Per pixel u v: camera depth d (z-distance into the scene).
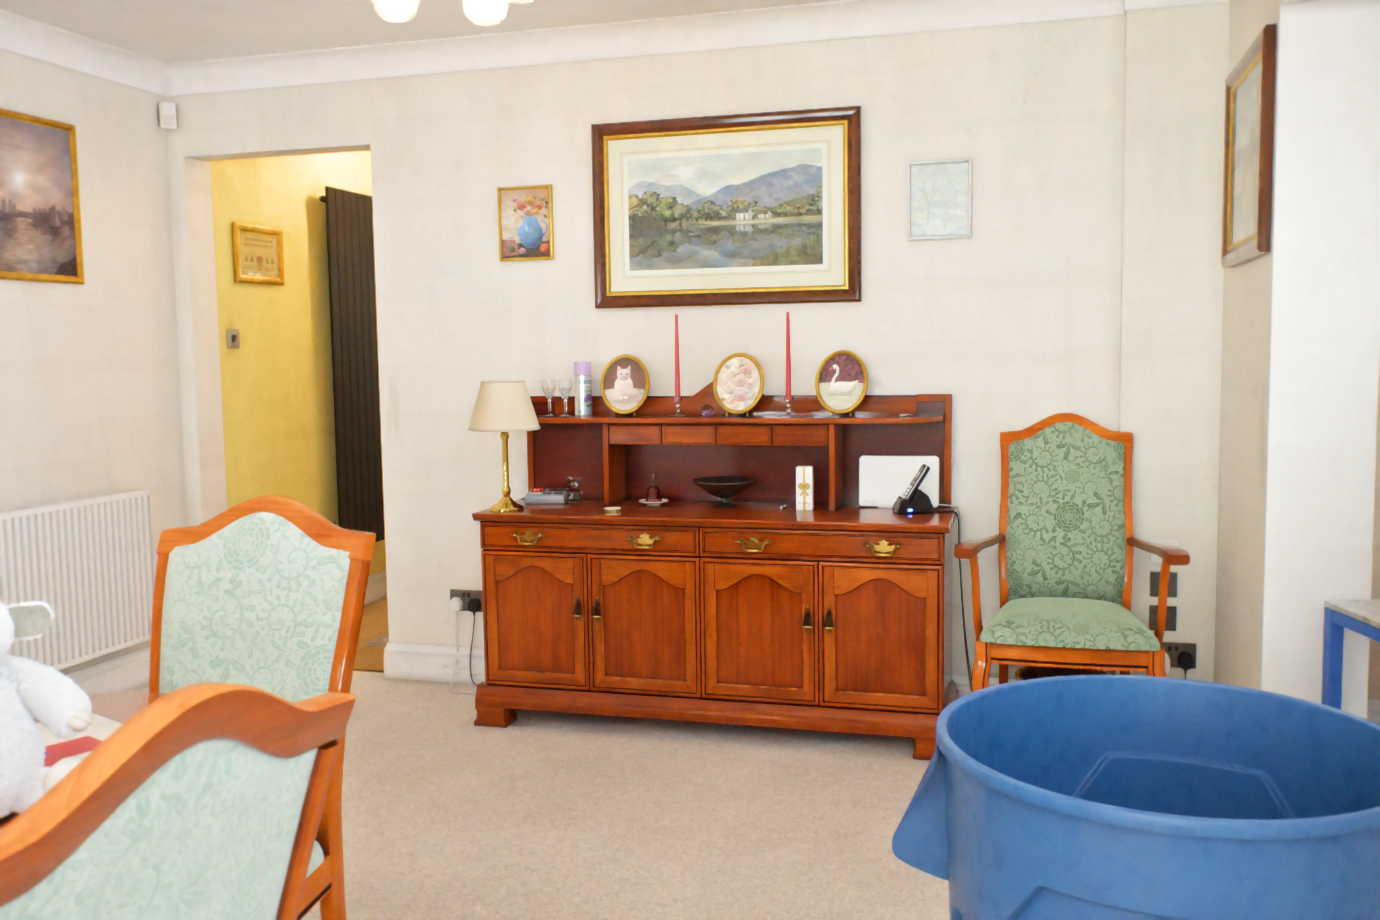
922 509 4.046
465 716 4.401
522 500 4.577
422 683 4.851
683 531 4.044
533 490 4.535
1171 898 1.386
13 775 1.478
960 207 4.164
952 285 4.206
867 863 3.094
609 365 4.406
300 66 4.788
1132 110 3.948
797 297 4.326
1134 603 4.083
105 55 4.621
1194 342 3.960
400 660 4.914
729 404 4.275
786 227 4.332
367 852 3.209
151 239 4.930
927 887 2.951
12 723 1.487
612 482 4.389
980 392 4.213
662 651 4.109
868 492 4.217
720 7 4.184
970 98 4.135
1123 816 1.387
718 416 4.307
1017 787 1.477
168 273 5.029
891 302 4.268
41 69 4.374
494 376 4.709
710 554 4.023
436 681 4.878
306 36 4.481
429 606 4.876
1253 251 3.219
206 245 5.142
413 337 4.789
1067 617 3.612
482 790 3.652
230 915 1.098
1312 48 3.043
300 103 4.832
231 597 2.224
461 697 4.645
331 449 6.091
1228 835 1.350
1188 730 1.919
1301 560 3.155
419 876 3.057
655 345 4.519
